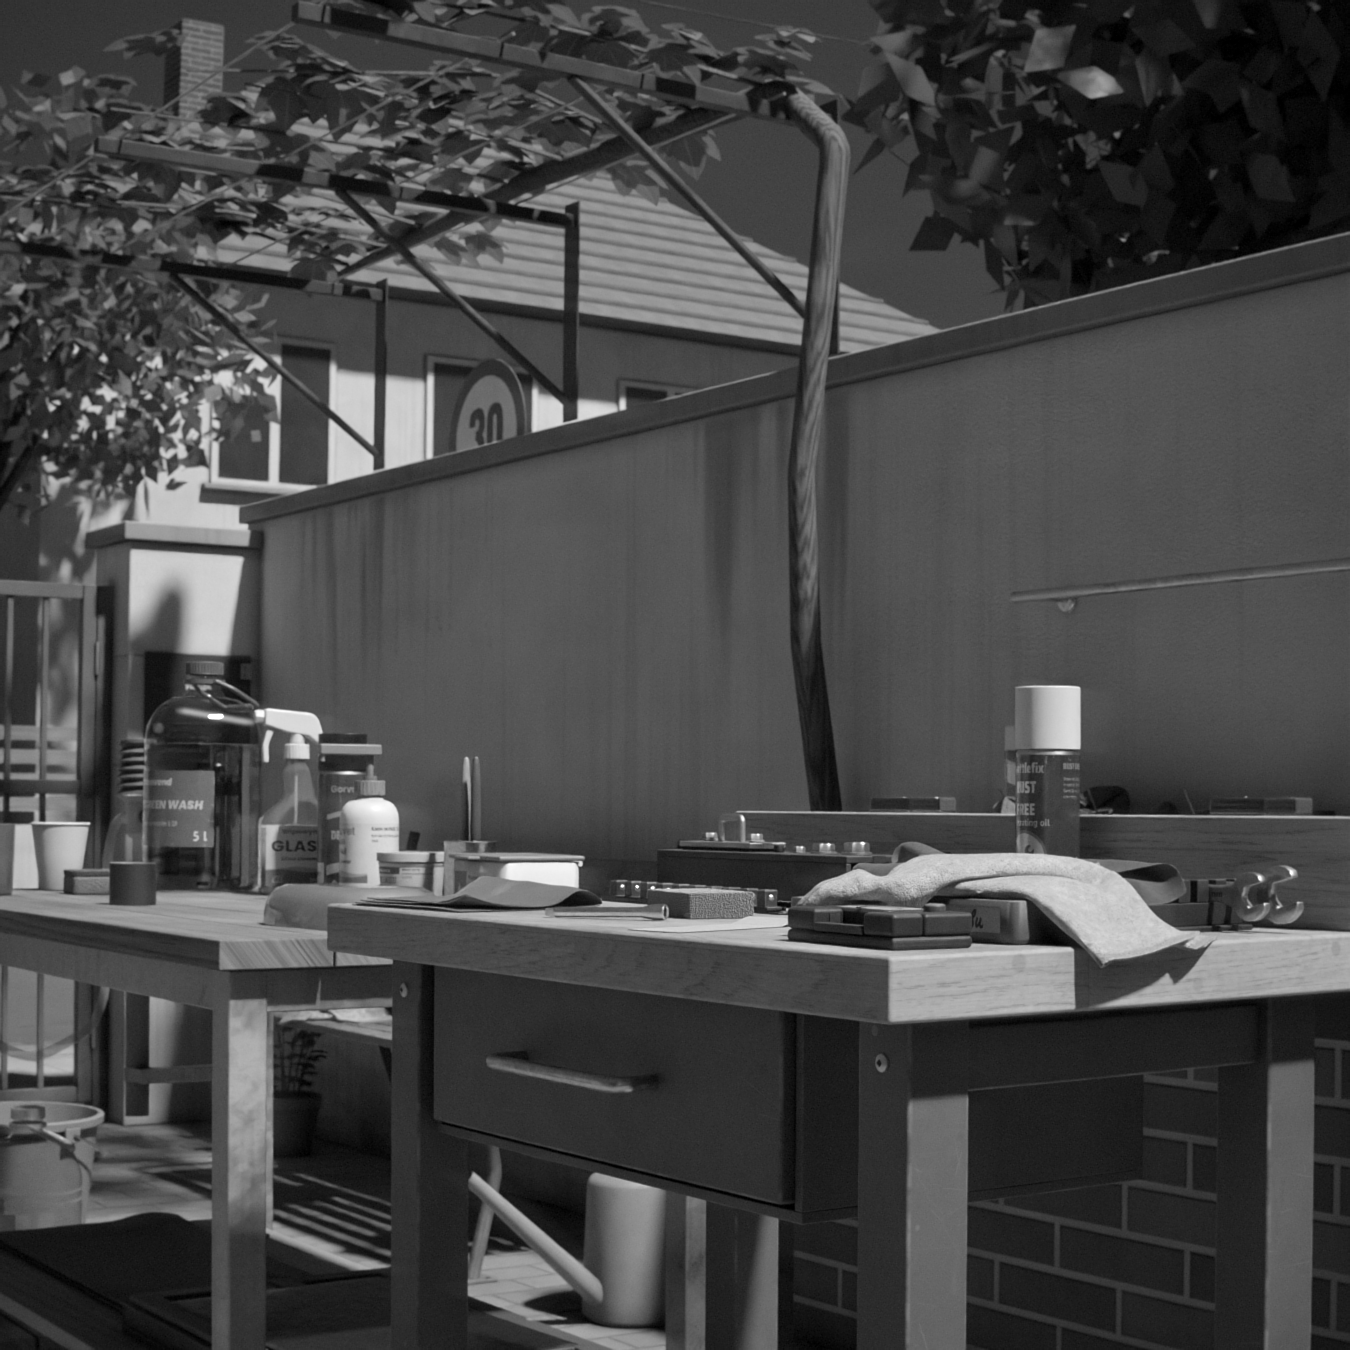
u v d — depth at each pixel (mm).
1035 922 1450
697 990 1501
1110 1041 1503
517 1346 2380
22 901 2796
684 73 4398
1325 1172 2948
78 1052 6384
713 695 4729
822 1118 1511
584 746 5135
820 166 4298
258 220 5578
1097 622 3819
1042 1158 1621
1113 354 3804
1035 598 3798
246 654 6587
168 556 6461
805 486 4264
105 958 2396
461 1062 1859
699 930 1585
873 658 4305
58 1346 3325
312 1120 5874
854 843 1928
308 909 2287
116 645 6464
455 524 5660
